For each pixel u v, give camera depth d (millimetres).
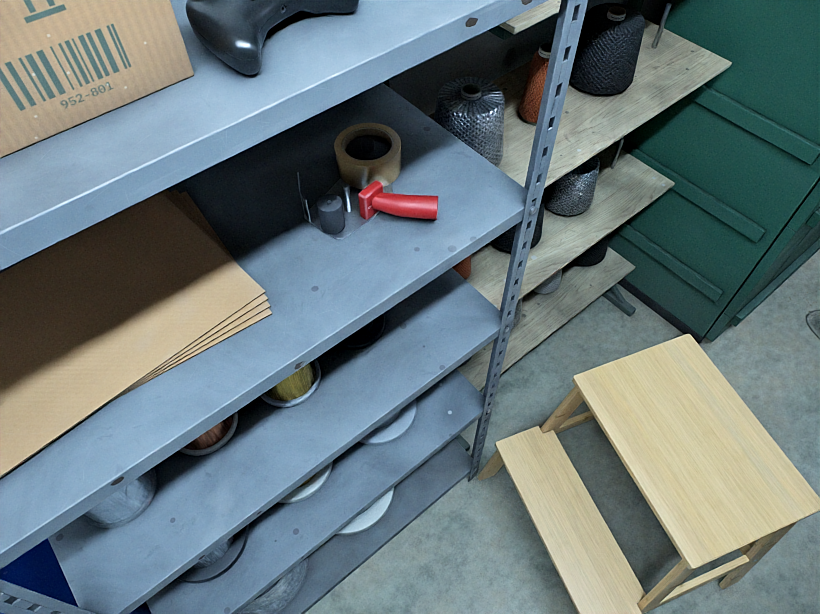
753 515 1210
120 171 448
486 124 1133
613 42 1283
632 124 1334
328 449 1054
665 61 1471
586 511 1547
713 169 1771
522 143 1302
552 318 1990
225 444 1062
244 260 865
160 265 846
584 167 1606
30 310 804
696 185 1848
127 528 980
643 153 1936
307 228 900
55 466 690
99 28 444
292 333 791
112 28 449
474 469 1860
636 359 1424
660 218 2031
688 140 1786
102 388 734
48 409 719
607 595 1432
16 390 734
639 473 1264
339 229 881
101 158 457
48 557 1461
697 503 1226
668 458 1282
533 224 972
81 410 717
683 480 1254
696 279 2029
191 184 959
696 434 1312
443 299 1239
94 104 477
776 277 2140
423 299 1240
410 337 1187
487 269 1608
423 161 982
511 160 1271
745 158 1674
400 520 1763
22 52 422
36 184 441
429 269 851
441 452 1883
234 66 504
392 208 874
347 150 939
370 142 926
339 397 1112
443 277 1273
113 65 467
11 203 430
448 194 937
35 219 424
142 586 929
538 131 852
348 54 533
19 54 421
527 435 1670
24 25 412
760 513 1212
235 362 767
